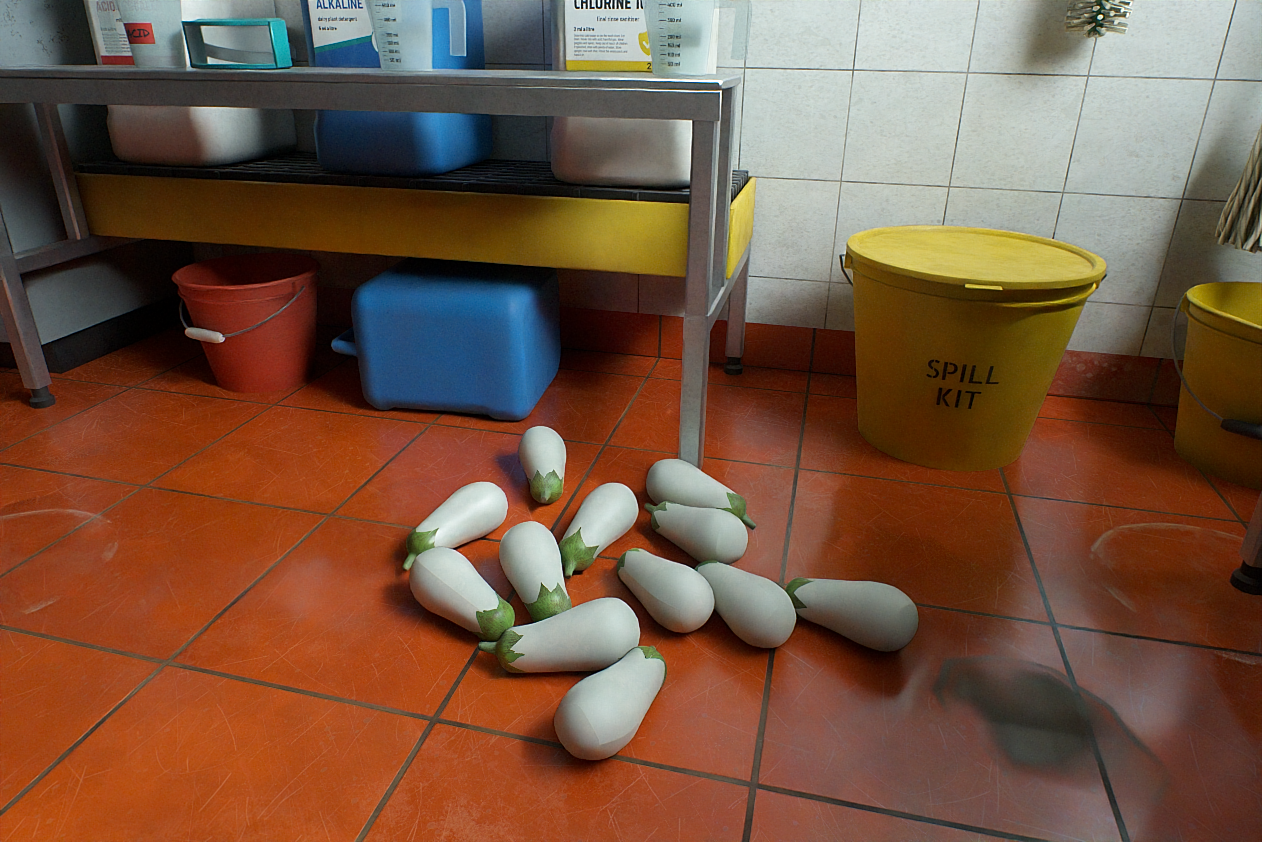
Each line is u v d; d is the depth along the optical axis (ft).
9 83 4.189
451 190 4.656
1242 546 3.486
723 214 4.155
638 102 3.475
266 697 2.867
